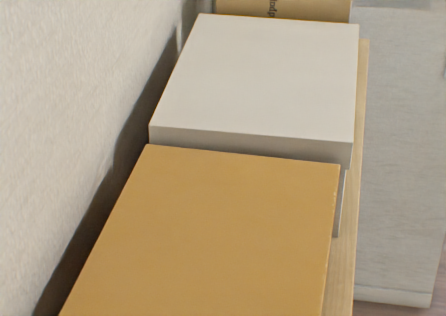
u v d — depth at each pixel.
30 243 0.623
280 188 0.747
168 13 1.002
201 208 0.721
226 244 0.680
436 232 2.825
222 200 0.731
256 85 0.880
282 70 0.910
